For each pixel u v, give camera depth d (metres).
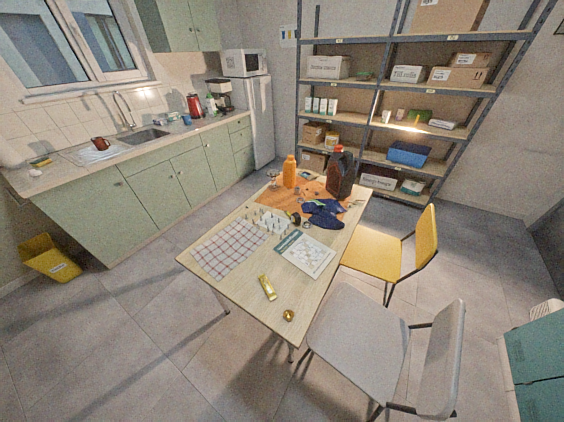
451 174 2.212
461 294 1.481
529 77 1.534
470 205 2.277
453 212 2.209
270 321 0.696
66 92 1.490
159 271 1.692
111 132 1.779
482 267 1.656
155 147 1.599
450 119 1.842
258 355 1.213
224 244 0.975
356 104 2.321
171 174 1.838
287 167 1.249
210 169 2.219
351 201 1.226
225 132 2.220
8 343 1.279
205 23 1.863
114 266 1.737
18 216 1.470
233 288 0.796
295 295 0.768
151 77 1.967
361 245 1.297
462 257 1.739
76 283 1.616
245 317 1.388
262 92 2.474
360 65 2.082
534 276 1.579
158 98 2.011
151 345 1.263
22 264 1.574
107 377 1.139
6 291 1.537
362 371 0.792
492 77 1.610
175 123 2.029
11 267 1.526
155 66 1.896
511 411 0.982
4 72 1.214
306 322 0.692
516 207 2.061
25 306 1.471
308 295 0.767
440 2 1.348
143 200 1.698
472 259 1.720
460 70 1.474
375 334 0.894
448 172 1.845
